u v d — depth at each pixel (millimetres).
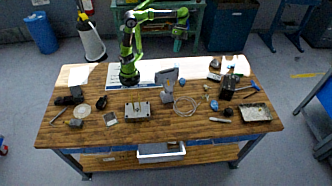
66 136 1094
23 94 2428
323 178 1639
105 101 1245
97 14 2945
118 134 1107
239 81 1358
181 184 1685
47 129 1124
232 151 1677
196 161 1620
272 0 2957
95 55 2808
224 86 1219
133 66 1305
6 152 1830
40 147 1058
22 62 2900
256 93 1321
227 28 2680
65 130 1122
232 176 1723
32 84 2557
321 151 1700
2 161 1780
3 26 3007
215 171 1761
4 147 1751
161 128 1134
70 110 1225
